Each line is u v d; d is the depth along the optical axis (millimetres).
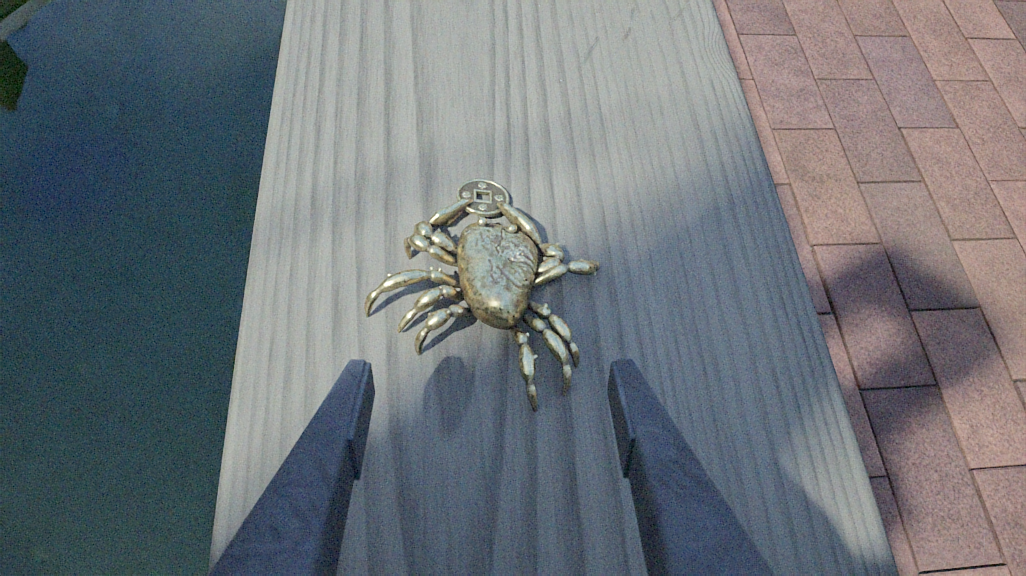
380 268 192
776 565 158
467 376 177
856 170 958
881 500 724
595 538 159
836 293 853
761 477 168
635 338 185
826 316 836
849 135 992
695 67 240
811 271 868
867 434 762
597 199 208
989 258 895
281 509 110
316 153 211
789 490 167
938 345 824
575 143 219
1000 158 986
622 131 223
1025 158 989
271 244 194
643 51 243
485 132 219
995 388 799
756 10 1122
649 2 257
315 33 238
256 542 104
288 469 117
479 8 249
